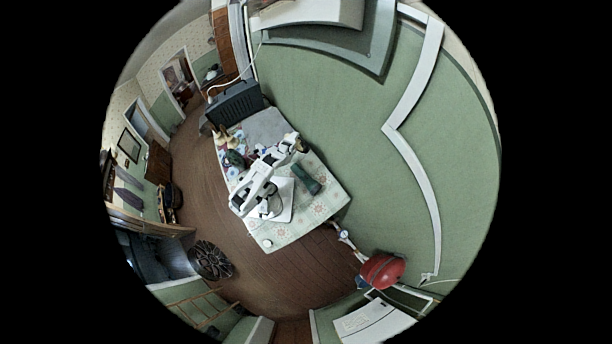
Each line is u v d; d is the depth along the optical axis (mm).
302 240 1013
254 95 559
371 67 123
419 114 106
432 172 115
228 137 519
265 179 285
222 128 450
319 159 546
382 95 160
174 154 1413
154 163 658
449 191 62
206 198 1140
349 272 790
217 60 1366
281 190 474
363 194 409
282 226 424
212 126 471
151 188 530
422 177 137
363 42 90
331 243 991
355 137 304
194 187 1183
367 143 274
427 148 116
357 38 90
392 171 234
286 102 557
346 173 450
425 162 130
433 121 82
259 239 394
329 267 853
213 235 941
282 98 568
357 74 175
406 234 223
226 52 779
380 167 270
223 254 831
